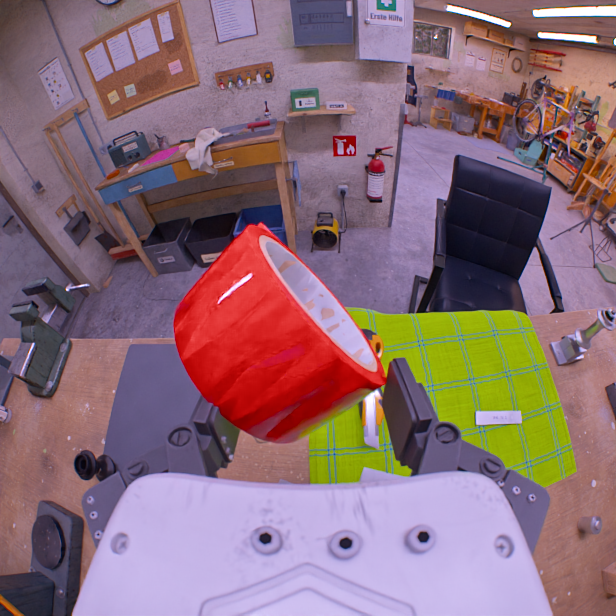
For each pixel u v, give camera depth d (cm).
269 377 8.4
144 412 35.0
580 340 28.6
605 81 125.4
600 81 132.6
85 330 163.6
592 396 27.2
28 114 81.1
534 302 142.2
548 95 160.6
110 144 119.2
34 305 34.7
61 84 76.5
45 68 63.9
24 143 86.4
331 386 8.7
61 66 67.6
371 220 192.3
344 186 165.5
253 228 11.4
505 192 83.3
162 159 113.4
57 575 14.8
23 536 18.5
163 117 116.9
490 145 347.1
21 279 114.4
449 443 7.2
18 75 58.9
